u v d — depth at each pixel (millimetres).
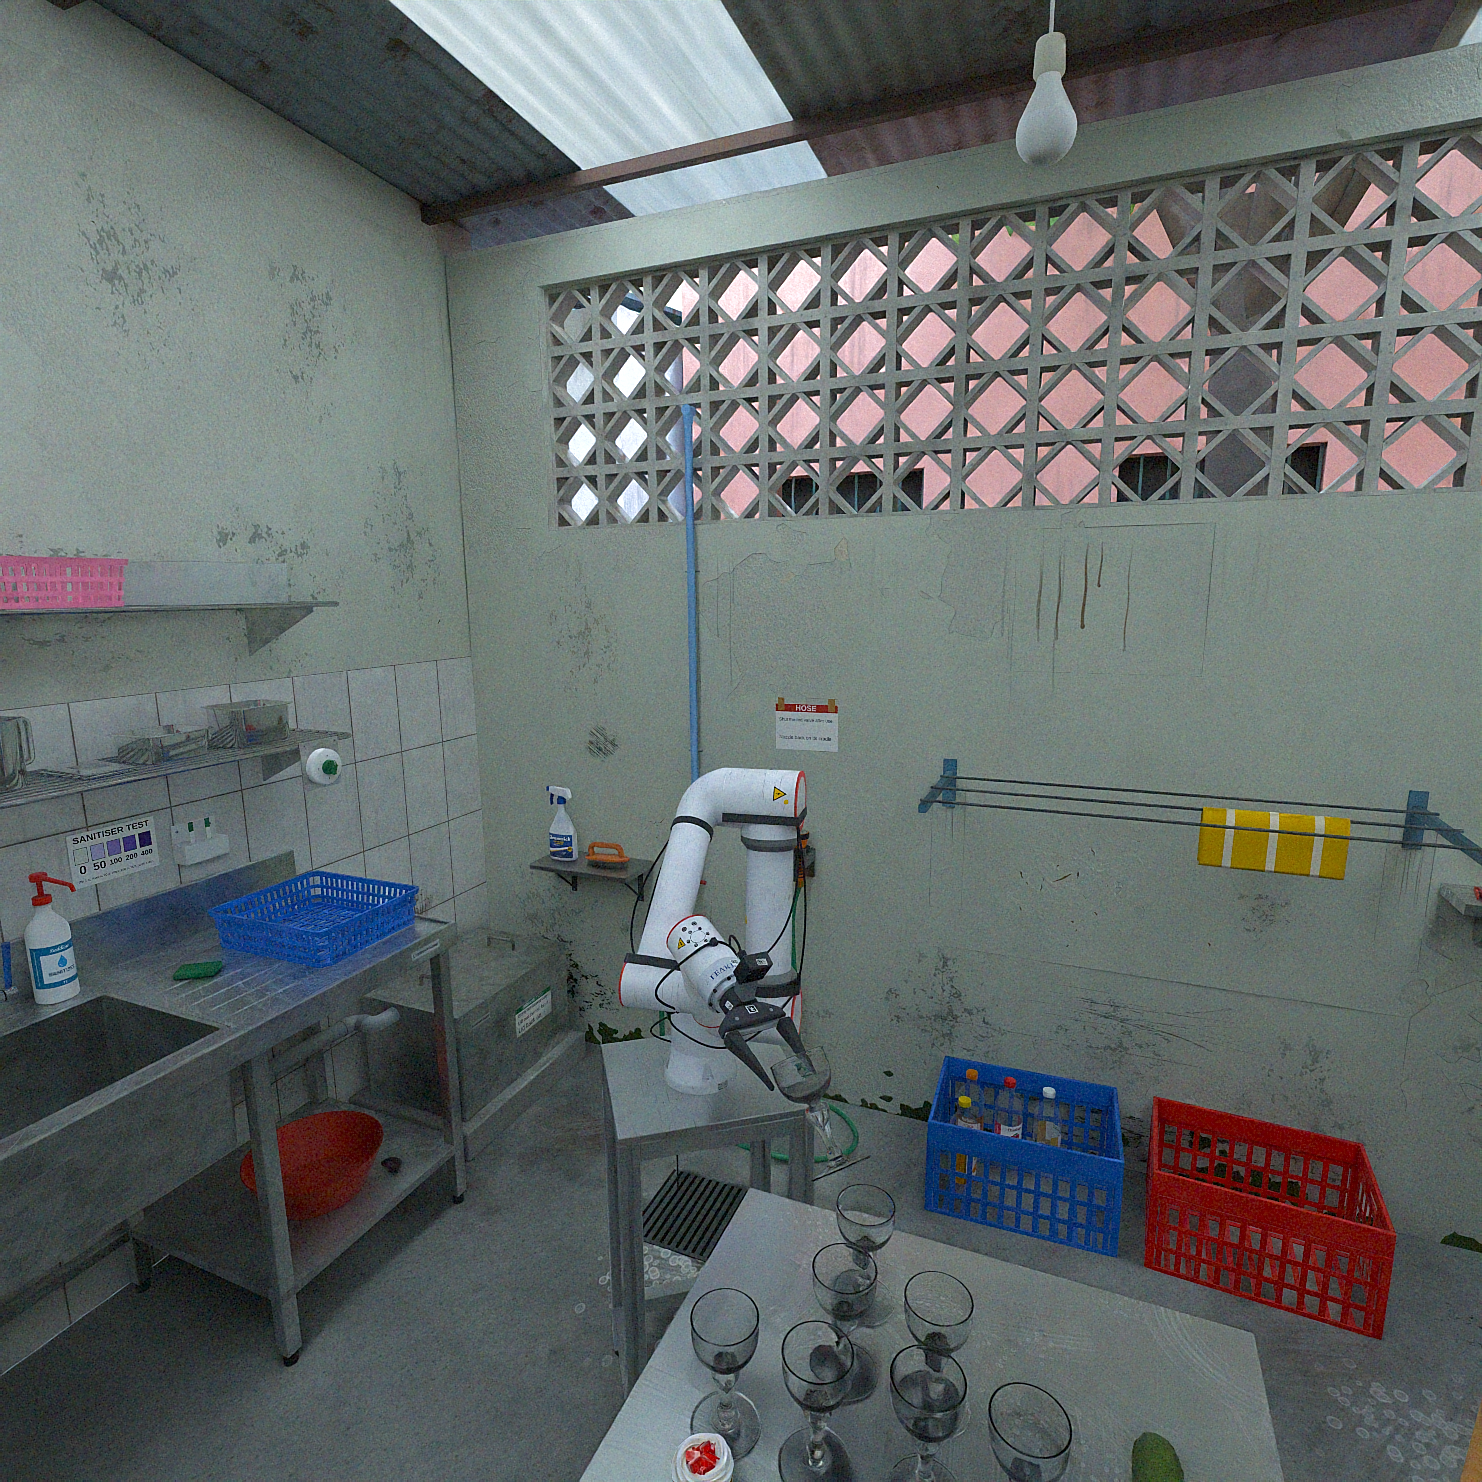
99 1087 1922
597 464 2901
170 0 1921
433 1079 2668
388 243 2733
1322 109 1960
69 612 1677
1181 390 4192
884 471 2526
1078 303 4304
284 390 2424
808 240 2483
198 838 2259
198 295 2181
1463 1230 2235
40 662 1907
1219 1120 2376
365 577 2732
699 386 2762
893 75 2157
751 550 2695
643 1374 1033
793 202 2462
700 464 2753
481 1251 2264
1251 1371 1029
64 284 1904
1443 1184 2236
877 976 2774
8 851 1869
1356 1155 2239
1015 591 2405
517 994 2851
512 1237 2312
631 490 4922
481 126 2380
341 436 2613
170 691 2174
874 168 2362
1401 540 2038
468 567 3145
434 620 3027
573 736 3088
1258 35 1929
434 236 2915
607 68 2131
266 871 2440
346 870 2729
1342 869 1955
